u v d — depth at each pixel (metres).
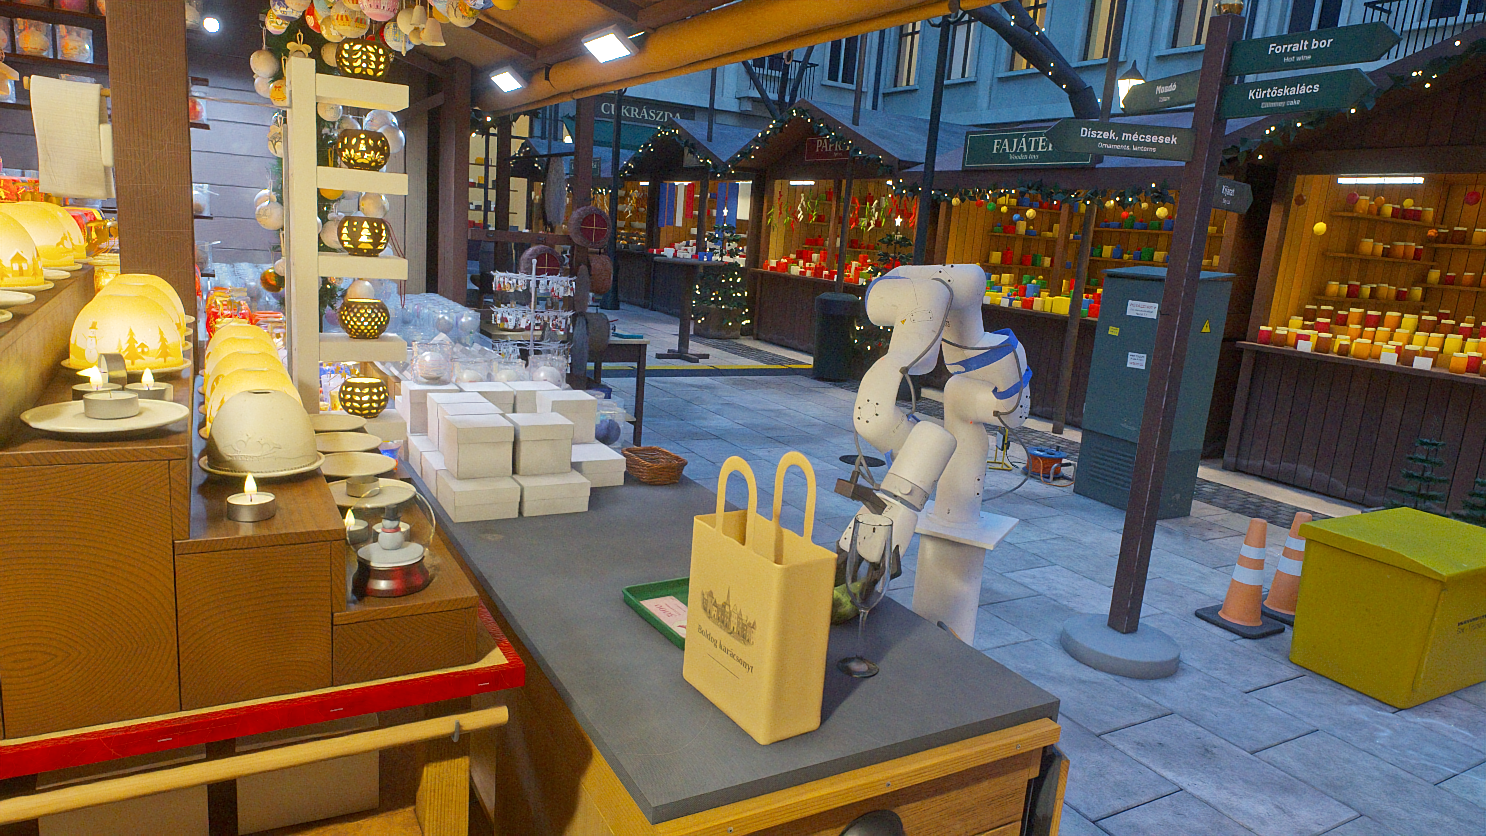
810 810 1.023
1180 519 5.488
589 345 4.656
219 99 1.500
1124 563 3.482
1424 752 2.999
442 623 0.879
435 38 2.301
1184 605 4.119
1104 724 3.015
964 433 1.898
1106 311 5.635
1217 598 4.235
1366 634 3.354
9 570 0.703
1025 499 5.662
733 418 7.377
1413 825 2.591
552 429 1.880
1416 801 2.712
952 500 1.927
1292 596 4.046
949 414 1.910
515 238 4.380
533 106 3.992
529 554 1.615
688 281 10.215
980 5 1.719
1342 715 3.207
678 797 0.965
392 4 1.908
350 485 1.114
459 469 1.805
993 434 7.568
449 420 1.841
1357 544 3.346
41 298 0.933
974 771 1.184
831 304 9.388
